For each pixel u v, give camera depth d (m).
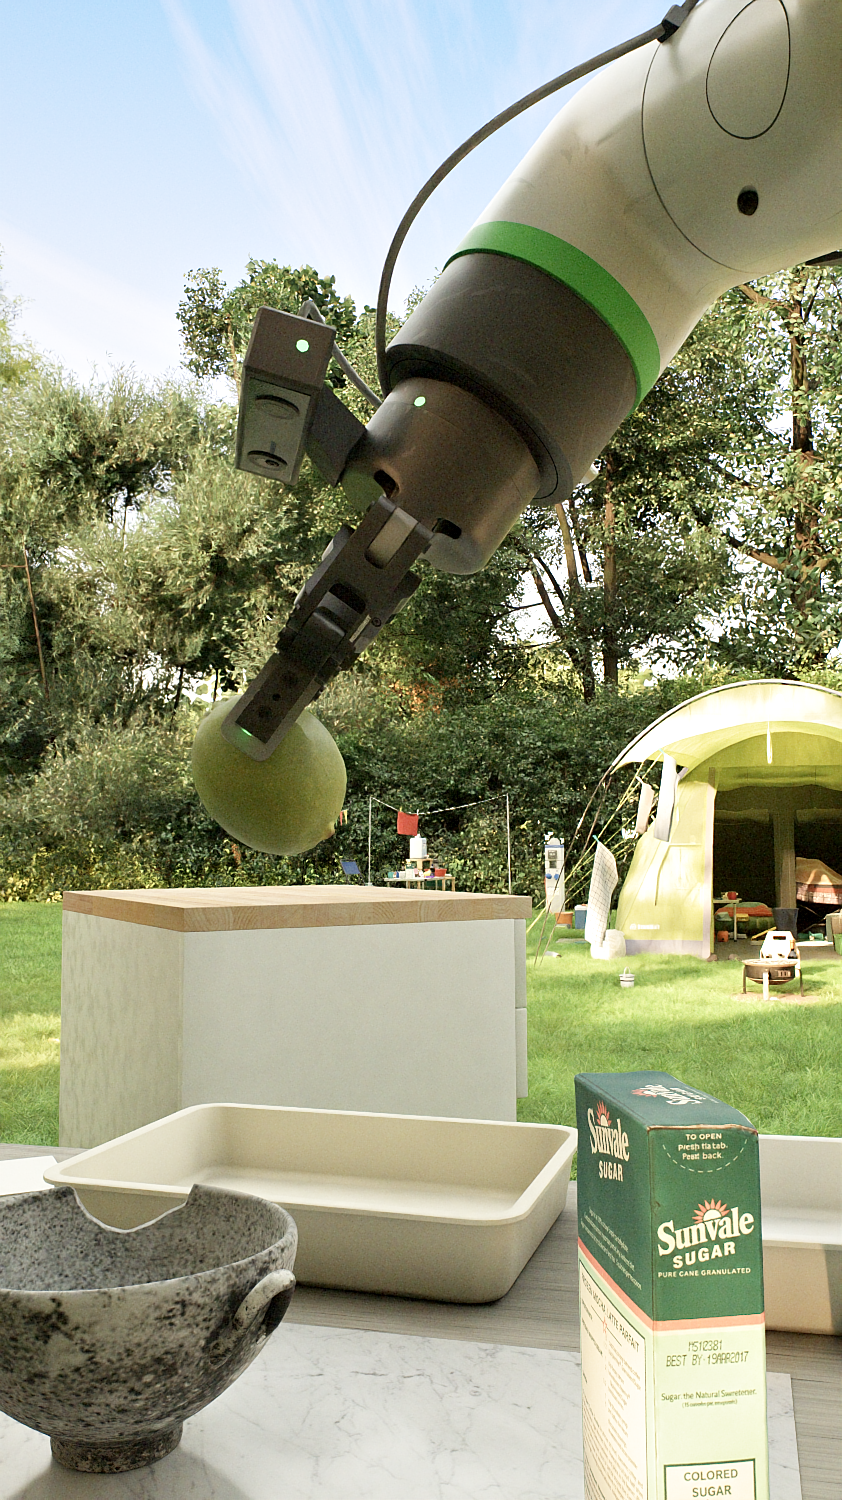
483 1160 0.929
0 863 21.683
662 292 0.502
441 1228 0.710
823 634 20.115
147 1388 0.488
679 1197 0.395
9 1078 5.036
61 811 19.599
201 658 23.088
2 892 19.949
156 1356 0.486
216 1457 0.537
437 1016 2.095
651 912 10.861
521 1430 0.560
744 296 23.394
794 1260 0.664
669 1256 0.393
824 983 8.539
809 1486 0.512
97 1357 0.479
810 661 21.581
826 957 10.732
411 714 21.689
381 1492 0.507
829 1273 0.660
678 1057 5.554
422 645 20.477
